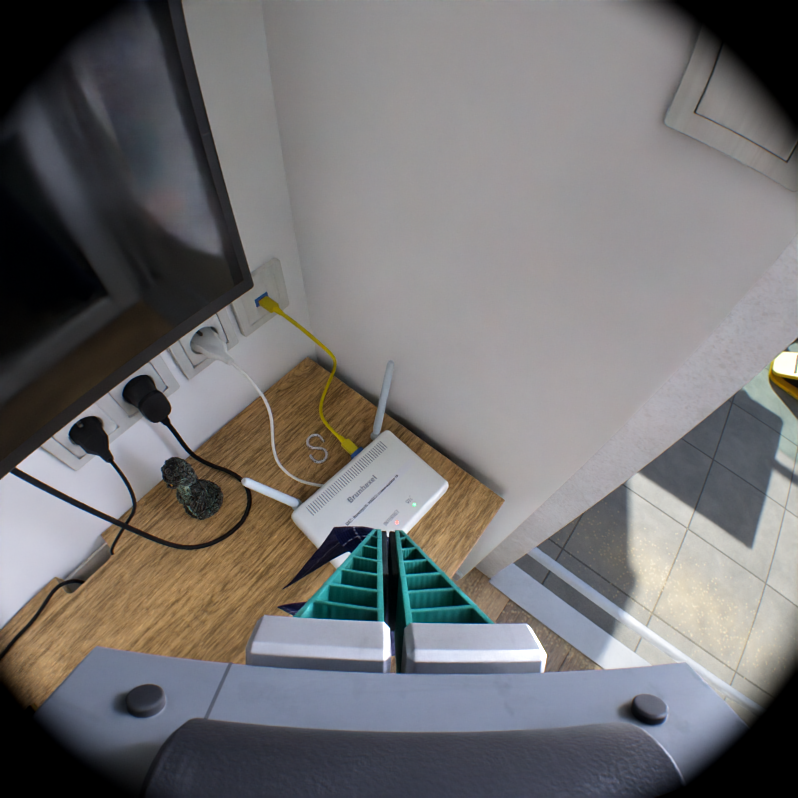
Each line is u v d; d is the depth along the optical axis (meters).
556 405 0.433
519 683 0.070
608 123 0.235
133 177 0.232
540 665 0.080
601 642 1.033
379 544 0.141
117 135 0.210
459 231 0.367
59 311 0.240
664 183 0.237
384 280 0.481
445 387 0.547
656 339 0.310
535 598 1.092
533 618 1.069
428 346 0.511
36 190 0.192
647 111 0.216
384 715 0.062
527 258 0.340
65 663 0.452
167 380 0.490
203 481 0.575
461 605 0.109
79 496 0.480
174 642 0.480
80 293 0.246
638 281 0.290
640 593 1.107
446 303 0.439
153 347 0.318
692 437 1.387
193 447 0.616
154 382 0.477
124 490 0.542
